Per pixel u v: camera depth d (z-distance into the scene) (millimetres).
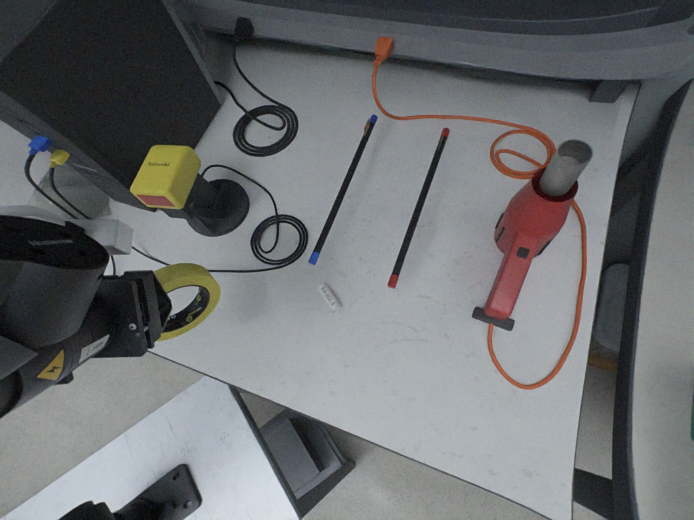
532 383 529
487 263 606
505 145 688
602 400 1305
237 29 742
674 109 678
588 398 1312
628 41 583
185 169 555
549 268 590
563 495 477
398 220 657
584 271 574
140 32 603
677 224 592
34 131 561
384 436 527
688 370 516
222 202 682
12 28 500
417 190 676
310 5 708
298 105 793
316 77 818
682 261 569
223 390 667
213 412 654
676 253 575
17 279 208
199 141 789
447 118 726
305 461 1120
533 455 496
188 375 1527
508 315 529
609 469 1233
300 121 775
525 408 518
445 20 645
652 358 524
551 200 553
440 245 628
